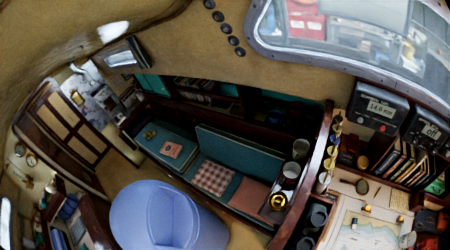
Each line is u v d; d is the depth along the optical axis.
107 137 1.676
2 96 0.215
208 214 0.984
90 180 2.072
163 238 0.592
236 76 0.600
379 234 0.331
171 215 0.728
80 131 2.071
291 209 0.276
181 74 0.801
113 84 1.573
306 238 0.240
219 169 1.145
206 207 1.516
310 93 0.453
